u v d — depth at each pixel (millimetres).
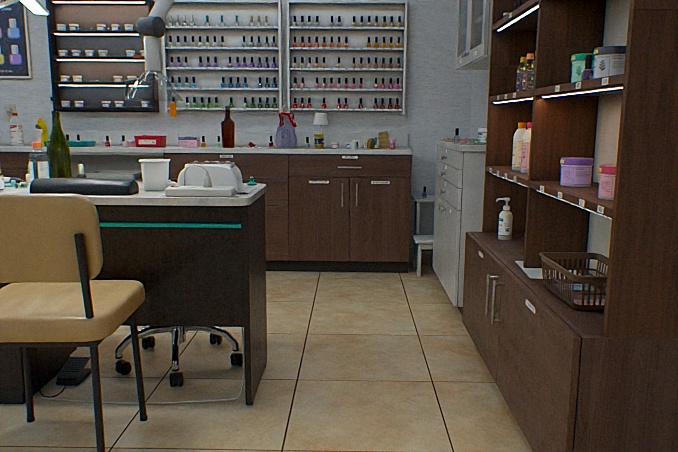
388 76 4231
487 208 2778
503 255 2317
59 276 1643
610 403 1467
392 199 4042
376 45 4154
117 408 2201
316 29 4179
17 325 1640
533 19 2358
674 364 1448
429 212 4400
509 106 2699
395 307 3414
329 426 2082
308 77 4241
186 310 2156
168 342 2855
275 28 4146
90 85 4204
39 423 2089
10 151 4025
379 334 2983
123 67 4251
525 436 1829
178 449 1930
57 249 1620
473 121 4172
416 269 4291
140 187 2334
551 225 2091
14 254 1620
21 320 1645
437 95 4260
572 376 1459
